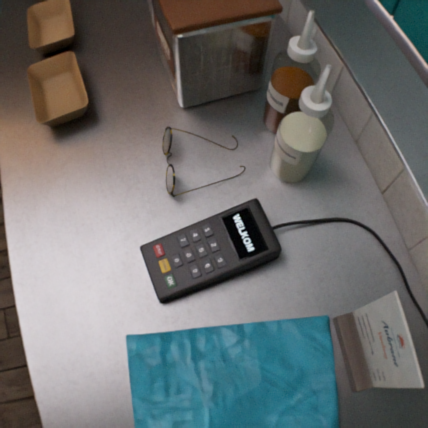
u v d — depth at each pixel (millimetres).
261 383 475
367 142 599
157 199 583
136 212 574
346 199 589
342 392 481
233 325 511
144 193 586
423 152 524
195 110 646
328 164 612
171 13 485
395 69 585
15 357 1329
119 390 478
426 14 540
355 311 493
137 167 602
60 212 571
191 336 501
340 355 500
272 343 503
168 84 666
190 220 571
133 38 711
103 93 658
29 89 662
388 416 466
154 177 596
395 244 563
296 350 497
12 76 676
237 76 608
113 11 744
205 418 454
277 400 474
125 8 748
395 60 593
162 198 583
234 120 639
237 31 518
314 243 561
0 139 620
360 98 579
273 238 512
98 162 605
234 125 635
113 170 600
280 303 528
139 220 569
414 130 538
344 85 613
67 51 699
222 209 579
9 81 671
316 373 489
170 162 607
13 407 1255
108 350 498
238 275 542
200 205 580
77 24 729
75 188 587
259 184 595
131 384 477
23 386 1289
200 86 601
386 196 588
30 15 700
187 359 486
